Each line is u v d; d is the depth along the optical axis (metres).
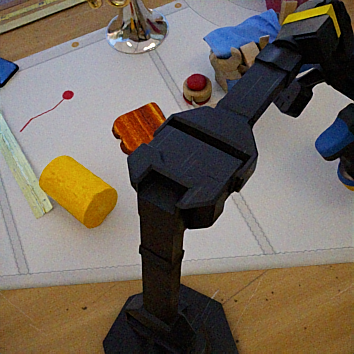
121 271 0.866
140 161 0.458
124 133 0.999
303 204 0.899
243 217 0.897
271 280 0.835
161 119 1.009
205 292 0.835
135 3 1.068
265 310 0.811
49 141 1.023
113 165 0.979
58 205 0.945
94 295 0.849
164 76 1.084
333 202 0.896
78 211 0.854
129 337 0.727
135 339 0.725
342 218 0.879
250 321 0.804
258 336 0.791
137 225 0.908
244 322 0.804
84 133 1.025
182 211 0.445
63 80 1.104
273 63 0.559
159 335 0.668
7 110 1.075
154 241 0.498
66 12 1.217
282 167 0.942
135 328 0.678
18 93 1.097
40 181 0.900
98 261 0.880
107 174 0.970
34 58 1.147
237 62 0.947
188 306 0.742
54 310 0.843
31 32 1.192
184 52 1.114
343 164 0.811
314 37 0.555
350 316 0.794
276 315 0.805
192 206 0.428
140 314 0.639
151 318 0.631
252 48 0.933
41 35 1.184
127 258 0.878
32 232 0.921
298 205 0.899
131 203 0.932
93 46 1.149
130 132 1.000
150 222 0.477
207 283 0.842
